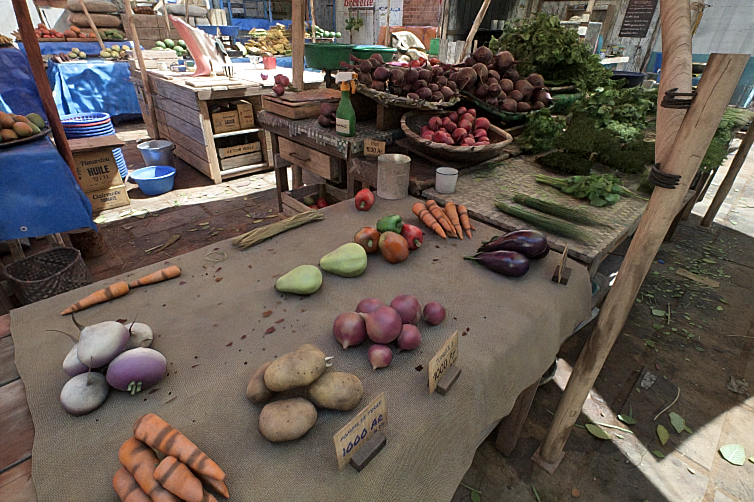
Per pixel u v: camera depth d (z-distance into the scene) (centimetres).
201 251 86.4
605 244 90.2
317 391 49.6
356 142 137.5
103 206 265.1
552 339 70.2
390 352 57.0
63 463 44.4
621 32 646.2
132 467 40.0
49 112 180.2
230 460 45.3
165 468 38.8
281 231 95.7
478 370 58.5
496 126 161.6
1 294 138.8
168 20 657.3
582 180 114.3
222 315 67.7
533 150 151.8
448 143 135.3
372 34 1063.7
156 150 306.1
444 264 84.0
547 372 148.0
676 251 235.5
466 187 120.7
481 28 612.0
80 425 48.6
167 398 52.5
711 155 144.1
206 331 64.1
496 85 158.1
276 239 92.0
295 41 190.2
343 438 42.4
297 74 197.5
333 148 145.8
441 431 52.6
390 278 79.0
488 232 97.9
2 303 140.1
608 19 641.6
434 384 53.1
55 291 151.1
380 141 132.9
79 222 173.3
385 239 80.9
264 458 45.6
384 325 56.2
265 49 606.0
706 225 265.9
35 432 47.6
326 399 49.4
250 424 49.3
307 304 70.9
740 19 545.1
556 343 70.8
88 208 174.8
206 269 80.2
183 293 72.9
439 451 53.0
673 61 74.8
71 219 171.0
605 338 90.4
